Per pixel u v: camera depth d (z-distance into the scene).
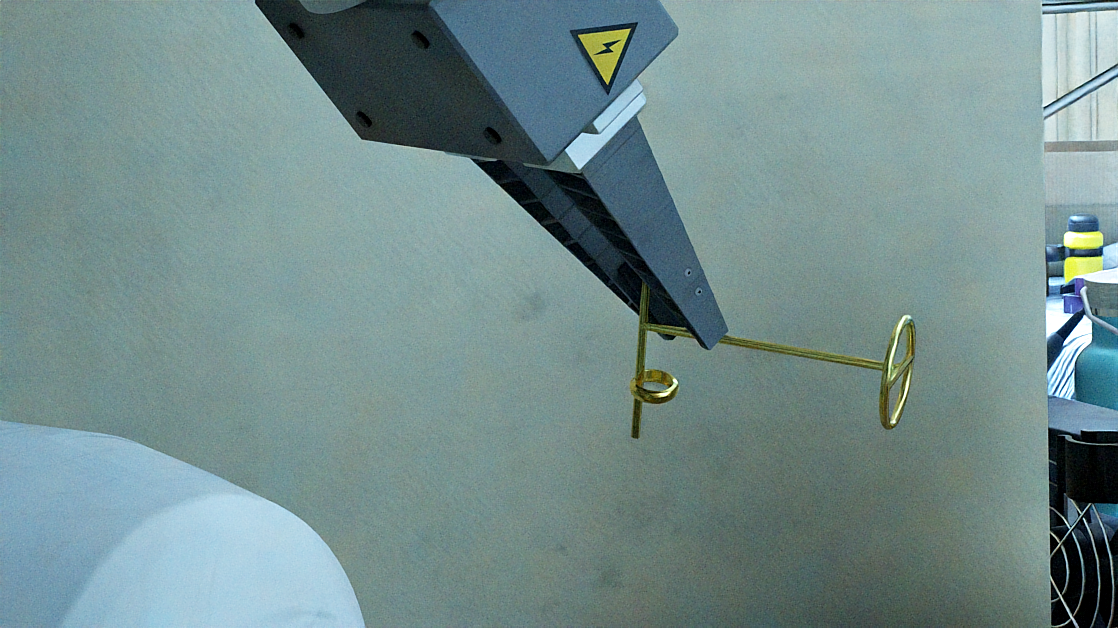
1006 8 1.180
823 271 1.156
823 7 1.141
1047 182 4.951
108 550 0.495
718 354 1.139
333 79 0.836
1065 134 5.572
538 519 1.112
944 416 1.191
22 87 1.002
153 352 1.035
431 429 1.087
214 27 1.030
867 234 1.163
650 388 1.127
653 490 1.134
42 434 0.538
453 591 1.100
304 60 0.842
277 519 0.524
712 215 1.130
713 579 1.151
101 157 1.017
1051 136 5.566
